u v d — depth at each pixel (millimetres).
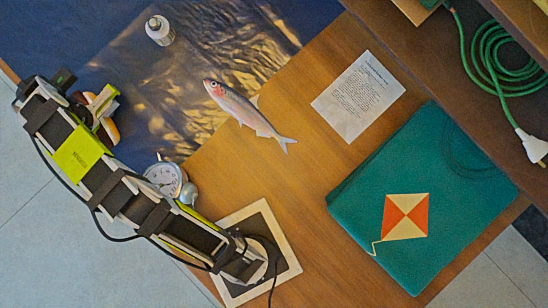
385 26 750
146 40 1200
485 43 750
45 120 889
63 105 920
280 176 1193
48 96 902
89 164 833
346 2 751
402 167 1158
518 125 747
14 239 1933
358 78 1200
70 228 1935
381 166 1153
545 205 744
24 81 976
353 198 1152
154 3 1200
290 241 1189
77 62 1197
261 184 1193
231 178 1193
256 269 1073
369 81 1199
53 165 1941
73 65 1197
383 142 1179
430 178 1157
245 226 1164
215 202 1191
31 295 1928
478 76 749
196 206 1191
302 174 1194
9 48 1198
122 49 1198
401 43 750
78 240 1934
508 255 1937
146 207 846
